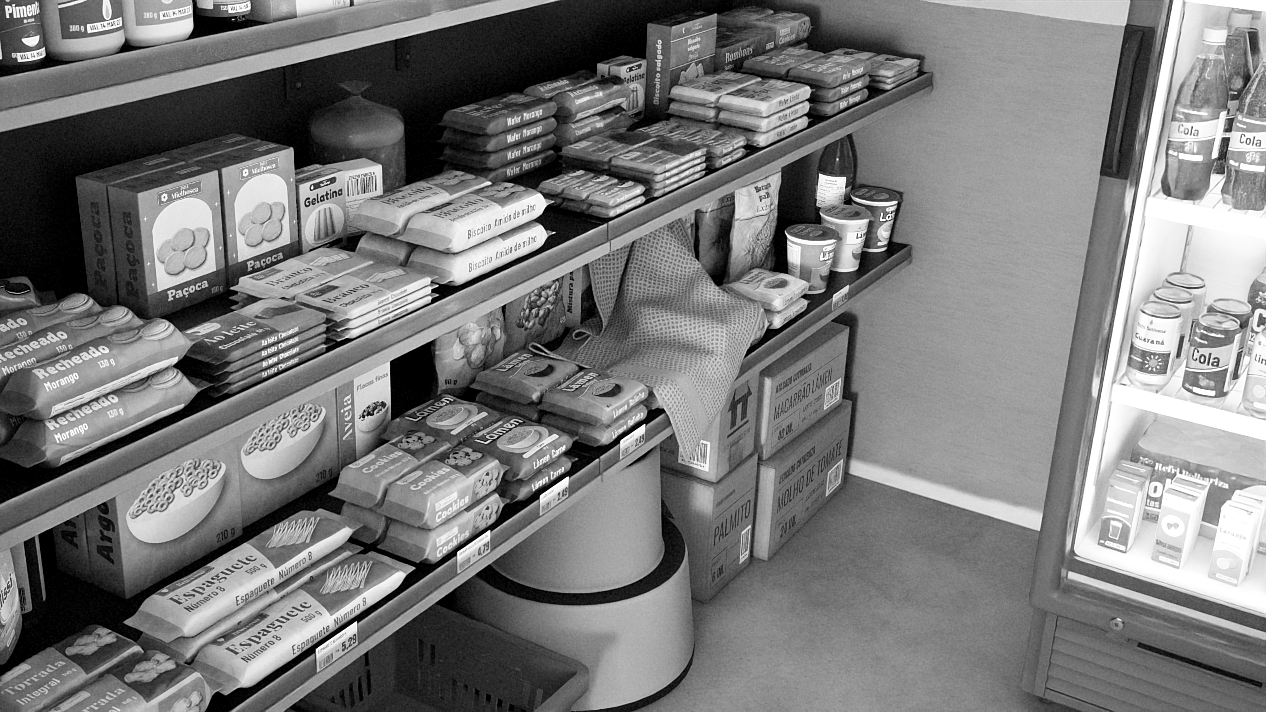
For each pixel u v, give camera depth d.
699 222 2.713
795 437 2.931
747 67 2.555
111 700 1.461
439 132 2.318
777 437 2.857
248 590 1.667
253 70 1.357
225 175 1.652
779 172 2.750
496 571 2.445
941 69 2.843
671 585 2.448
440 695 2.424
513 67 2.442
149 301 1.603
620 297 2.516
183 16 1.291
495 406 2.200
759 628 2.686
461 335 2.228
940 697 2.523
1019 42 2.750
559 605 2.365
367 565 1.765
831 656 2.617
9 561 1.586
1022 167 2.822
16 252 1.716
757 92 2.355
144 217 1.570
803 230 2.720
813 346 2.915
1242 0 2.015
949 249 2.951
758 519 2.872
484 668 2.360
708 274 2.521
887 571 2.880
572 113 2.216
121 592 1.738
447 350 2.217
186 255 1.633
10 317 1.375
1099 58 2.686
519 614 2.382
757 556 2.902
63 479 1.292
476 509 1.877
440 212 1.734
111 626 1.690
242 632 1.635
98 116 1.767
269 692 1.600
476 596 2.433
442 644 2.396
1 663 1.558
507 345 2.390
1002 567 2.912
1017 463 3.022
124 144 1.809
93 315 1.396
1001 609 2.777
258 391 1.472
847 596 2.794
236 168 1.663
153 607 1.622
